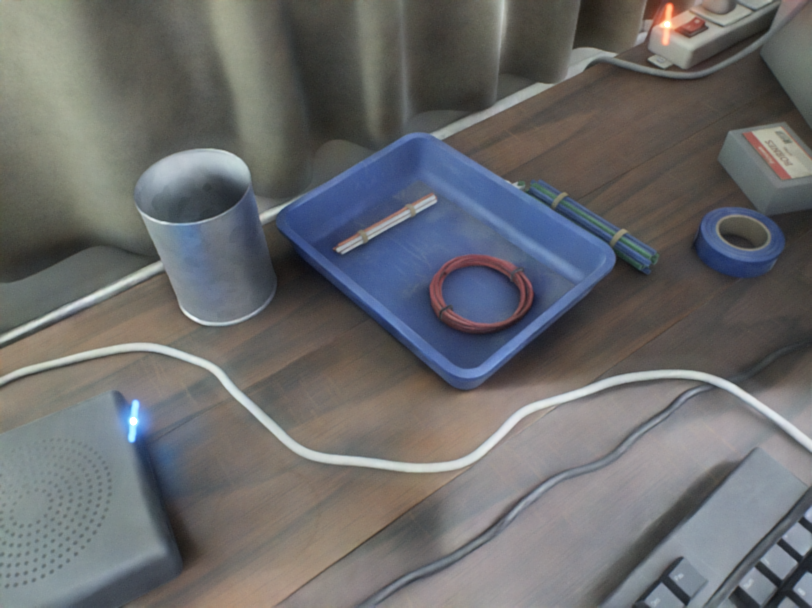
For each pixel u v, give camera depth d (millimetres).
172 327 497
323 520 403
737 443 427
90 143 623
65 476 381
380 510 405
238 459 429
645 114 641
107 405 410
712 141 613
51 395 463
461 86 862
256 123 705
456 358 469
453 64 840
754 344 473
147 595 379
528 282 497
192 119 697
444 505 406
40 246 697
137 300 514
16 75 587
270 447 434
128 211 683
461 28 805
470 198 563
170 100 665
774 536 250
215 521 404
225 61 658
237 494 414
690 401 446
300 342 485
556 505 405
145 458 404
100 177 655
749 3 701
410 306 499
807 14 617
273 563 388
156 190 465
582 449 427
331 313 501
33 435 398
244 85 673
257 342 486
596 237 493
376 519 402
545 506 404
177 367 475
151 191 461
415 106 869
